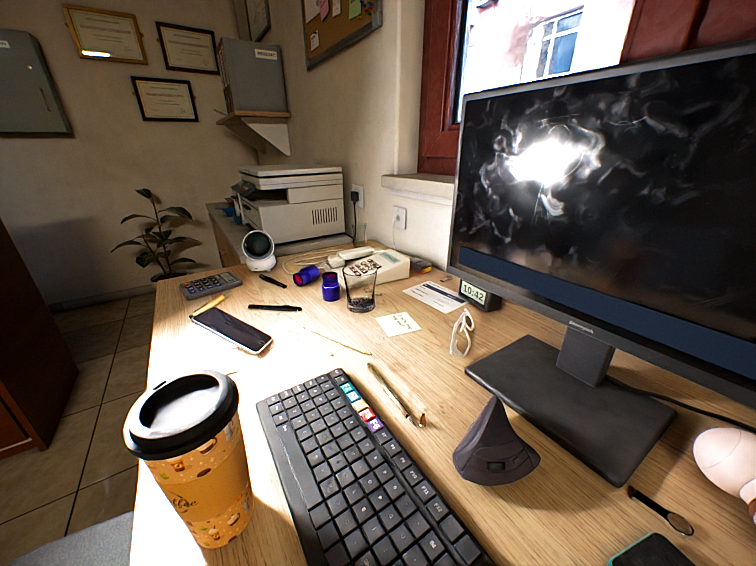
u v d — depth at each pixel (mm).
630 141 314
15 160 1835
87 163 2007
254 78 1555
